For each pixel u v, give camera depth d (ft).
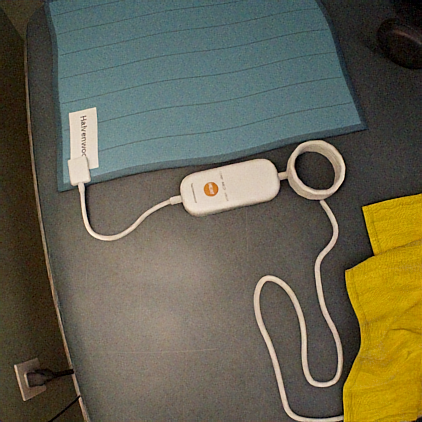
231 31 1.778
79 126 1.692
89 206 1.652
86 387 1.535
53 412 2.620
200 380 1.531
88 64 1.746
